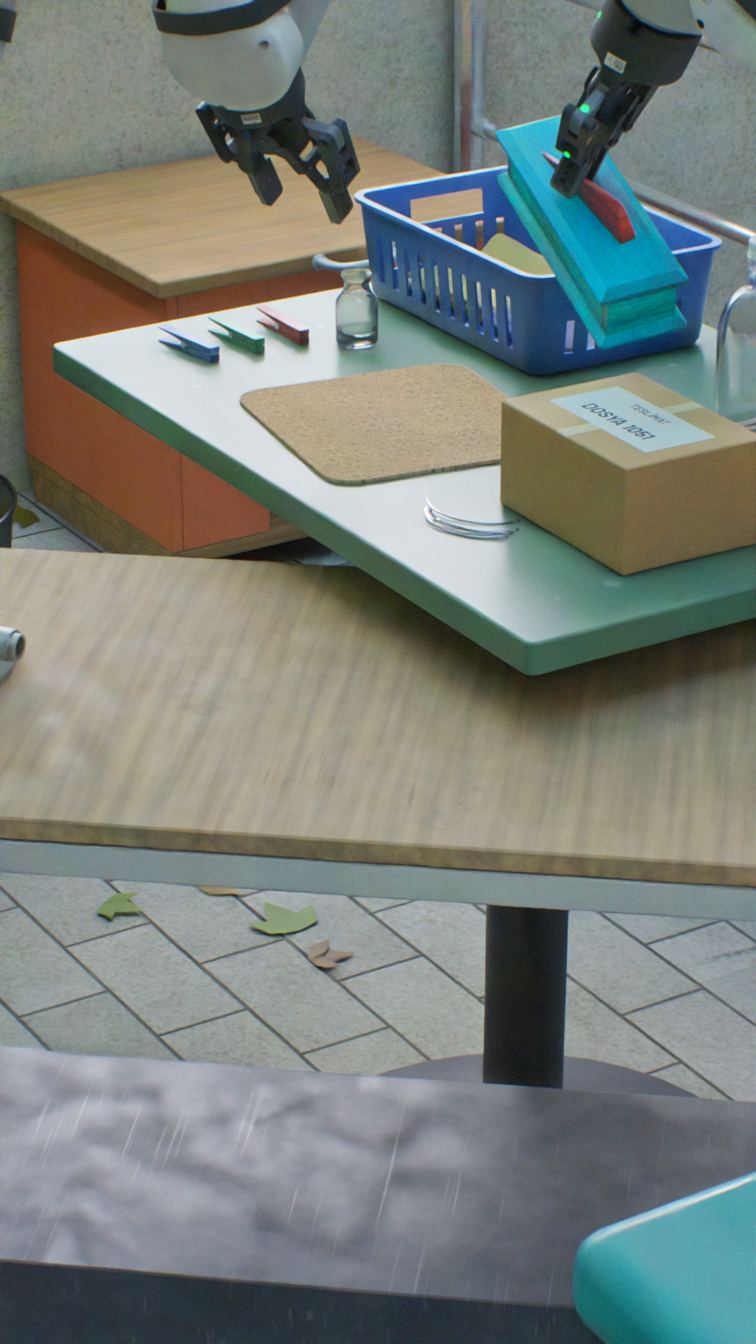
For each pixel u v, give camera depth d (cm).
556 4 452.7
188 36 222.2
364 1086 252.7
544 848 203.1
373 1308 228.5
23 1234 234.3
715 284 486.6
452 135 451.7
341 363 264.5
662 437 226.1
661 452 223.4
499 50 450.5
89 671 227.3
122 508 410.2
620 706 221.8
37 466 430.6
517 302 259.1
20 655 224.2
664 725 219.1
